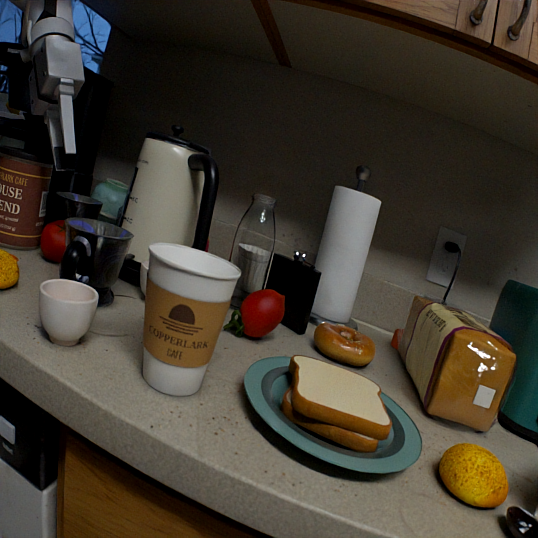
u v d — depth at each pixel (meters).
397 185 0.805
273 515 0.254
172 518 0.301
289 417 0.330
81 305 0.326
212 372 0.398
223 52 0.856
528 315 0.490
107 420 0.279
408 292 0.802
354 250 0.694
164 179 0.576
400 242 0.816
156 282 0.308
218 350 0.457
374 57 0.626
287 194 0.862
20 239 0.535
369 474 0.304
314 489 0.267
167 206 0.582
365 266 0.839
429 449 0.371
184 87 0.892
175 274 0.298
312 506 0.249
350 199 0.684
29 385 0.297
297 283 0.621
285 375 0.417
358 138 0.813
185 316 0.306
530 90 0.487
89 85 0.737
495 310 0.637
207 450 0.274
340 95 0.812
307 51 0.705
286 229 0.871
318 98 0.824
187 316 0.306
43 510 0.354
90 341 0.366
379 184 0.813
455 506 0.283
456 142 0.764
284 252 0.856
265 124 0.857
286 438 0.291
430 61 0.555
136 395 0.309
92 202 0.680
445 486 0.310
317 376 0.378
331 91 0.815
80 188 0.819
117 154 0.951
